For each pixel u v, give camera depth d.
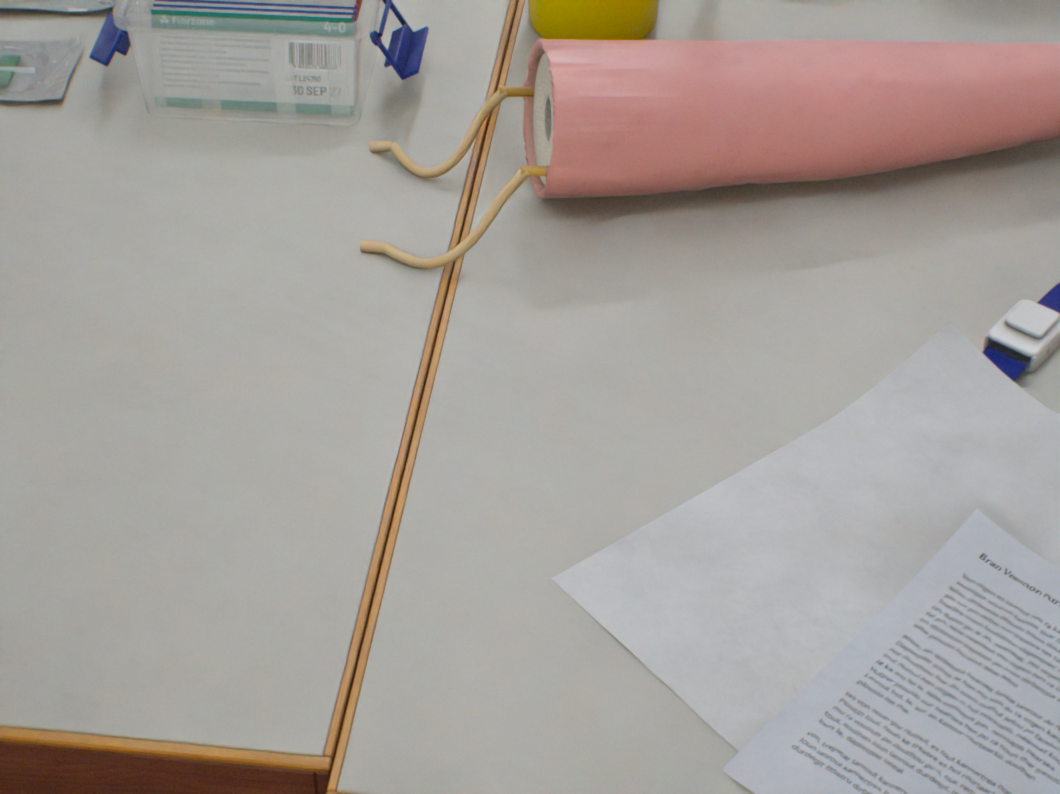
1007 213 1.308
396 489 1.135
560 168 1.263
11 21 1.474
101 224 1.305
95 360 1.212
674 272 1.268
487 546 1.103
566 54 1.266
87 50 1.446
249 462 1.150
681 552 1.098
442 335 1.227
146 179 1.338
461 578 1.087
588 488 1.134
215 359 1.212
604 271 1.269
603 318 1.237
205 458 1.153
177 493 1.133
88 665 1.046
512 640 1.056
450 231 1.298
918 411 1.172
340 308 1.245
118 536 1.110
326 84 1.376
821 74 1.284
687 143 1.268
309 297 1.252
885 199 1.319
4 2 1.487
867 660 1.043
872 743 1.006
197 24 1.369
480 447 1.158
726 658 1.045
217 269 1.272
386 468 1.146
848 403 1.182
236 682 1.037
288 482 1.139
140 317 1.240
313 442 1.161
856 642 1.051
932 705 1.023
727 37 1.454
